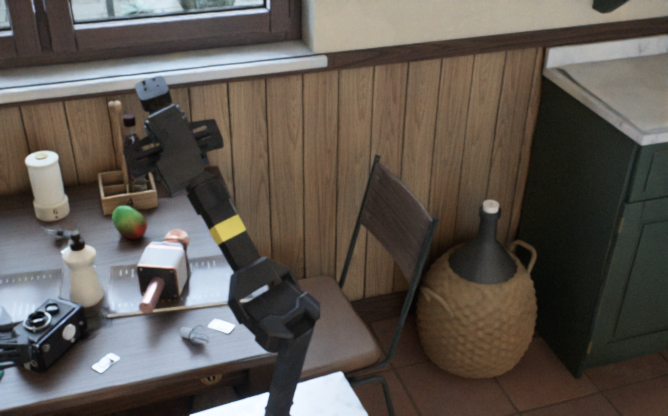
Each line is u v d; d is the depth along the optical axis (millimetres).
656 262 2388
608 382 2595
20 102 2004
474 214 2725
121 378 1532
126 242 1916
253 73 2150
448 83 2410
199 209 1114
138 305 1705
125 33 2111
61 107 2067
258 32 2228
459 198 2666
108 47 2116
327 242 2584
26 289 1744
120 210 1882
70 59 2122
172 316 1688
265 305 1100
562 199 2503
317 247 2581
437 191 2619
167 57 2174
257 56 2190
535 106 2563
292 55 2201
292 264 2585
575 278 2505
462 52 2343
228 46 2245
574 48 2437
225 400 2500
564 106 2410
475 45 2345
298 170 2402
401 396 2528
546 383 2586
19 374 1536
